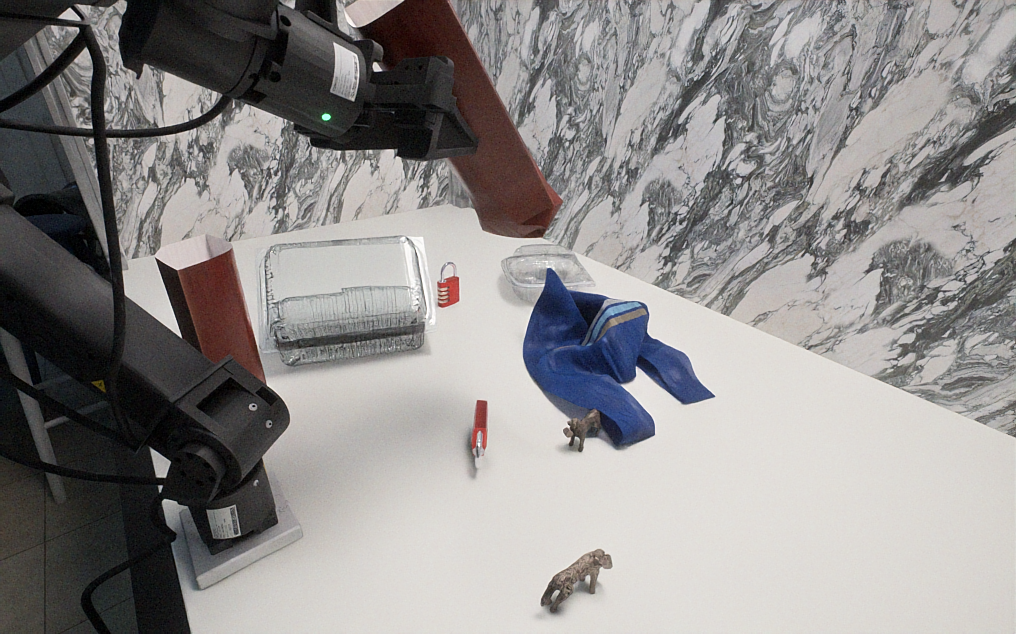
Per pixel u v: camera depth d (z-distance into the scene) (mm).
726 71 733
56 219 1815
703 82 765
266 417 380
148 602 386
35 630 1153
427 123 283
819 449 560
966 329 598
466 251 1072
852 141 635
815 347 744
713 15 726
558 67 983
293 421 572
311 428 562
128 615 1190
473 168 386
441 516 462
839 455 553
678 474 519
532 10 995
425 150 290
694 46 760
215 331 470
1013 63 508
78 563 1302
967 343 601
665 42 795
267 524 424
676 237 879
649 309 856
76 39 296
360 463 518
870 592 410
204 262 444
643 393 642
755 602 399
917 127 581
